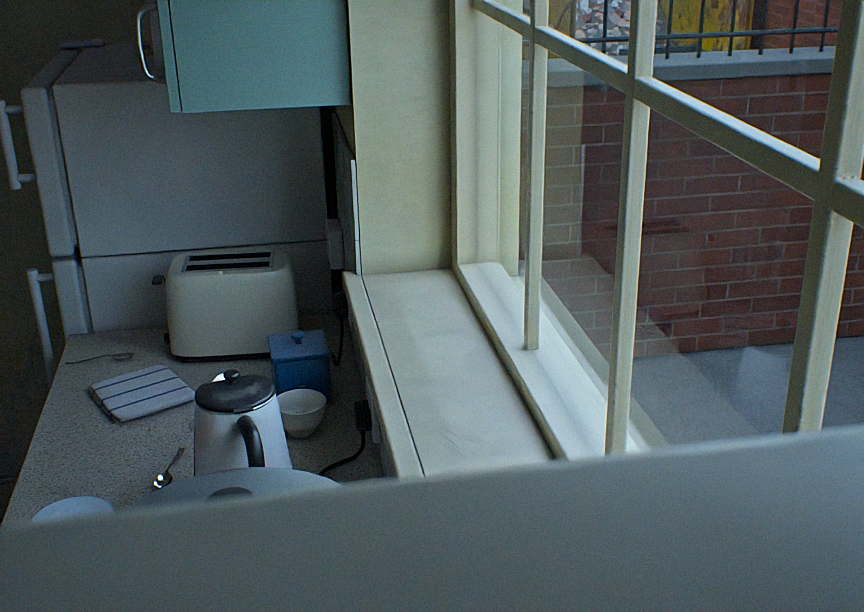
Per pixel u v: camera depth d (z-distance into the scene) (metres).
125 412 1.880
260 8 1.698
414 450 1.322
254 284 2.051
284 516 0.142
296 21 1.717
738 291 4.141
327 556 0.133
